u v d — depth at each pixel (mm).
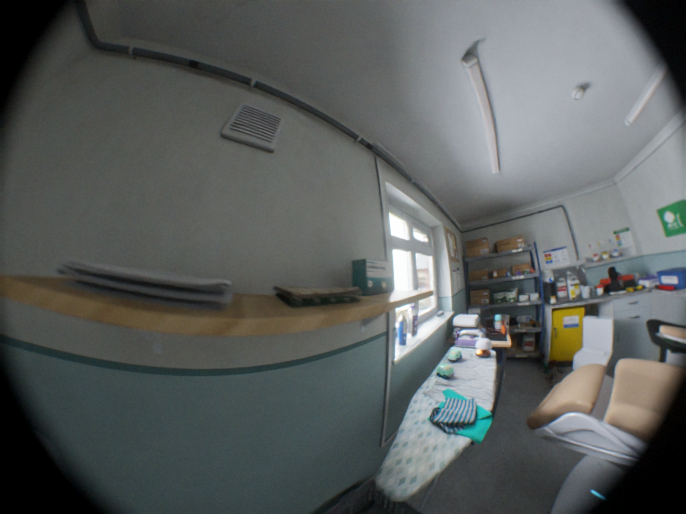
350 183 689
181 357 187
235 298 248
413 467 143
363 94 646
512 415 413
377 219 759
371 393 494
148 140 190
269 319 150
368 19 265
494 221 2004
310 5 204
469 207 1894
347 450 327
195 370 196
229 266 326
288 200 474
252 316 148
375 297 373
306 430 290
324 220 550
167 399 119
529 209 1467
